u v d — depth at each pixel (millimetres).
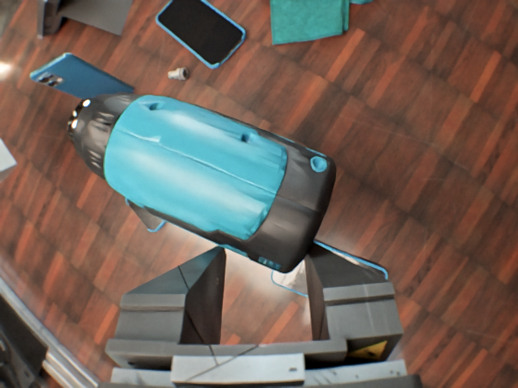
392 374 90
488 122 397
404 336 418
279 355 93
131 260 488
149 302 111
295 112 444
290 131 445
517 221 390
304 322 442
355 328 101
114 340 99
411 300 417
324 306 111
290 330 446
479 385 396
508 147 392
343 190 433
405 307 418
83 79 394
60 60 333
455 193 406
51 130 517
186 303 113
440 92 409
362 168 429
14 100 537
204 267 150
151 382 93
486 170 398
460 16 400
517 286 389
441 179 410
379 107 424
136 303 111
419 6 411
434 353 410
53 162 516
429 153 413
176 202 162
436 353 409
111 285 495
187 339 111
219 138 160
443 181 409
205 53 457
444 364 407
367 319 103
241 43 457
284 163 159
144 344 98
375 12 423
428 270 413
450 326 406
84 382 475
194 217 163
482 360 396
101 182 497
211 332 147
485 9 393
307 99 441
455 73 404
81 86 410
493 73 394
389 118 422
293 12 438
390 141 422
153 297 113
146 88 483
